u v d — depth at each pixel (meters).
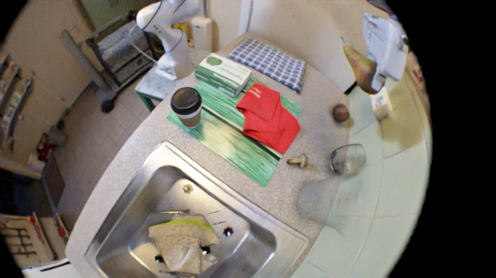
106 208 0.287
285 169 0.311
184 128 0.354
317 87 0.402
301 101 0.379
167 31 0.402
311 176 0.299
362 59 0.102
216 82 0.368
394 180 0.079
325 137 0.334
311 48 0.394
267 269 0.221
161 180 0.383
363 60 0.100
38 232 0.444
